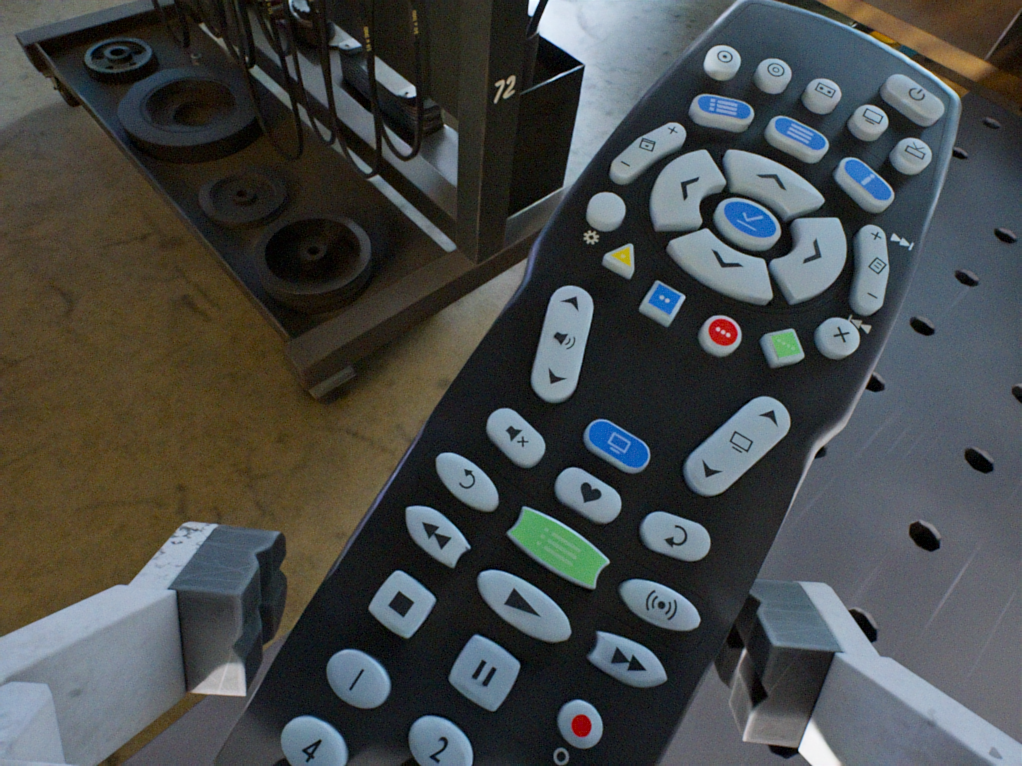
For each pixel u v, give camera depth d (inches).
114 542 40.01
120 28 59.56
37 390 45.43
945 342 11.82
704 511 3.68
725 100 4.59
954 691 8.39
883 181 4.42
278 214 48.27
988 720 8.23
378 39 40.28
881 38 38.57
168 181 49.54
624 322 4.06
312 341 40.67
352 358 42.47
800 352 3.95
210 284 52.06
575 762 3.23
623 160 4.38
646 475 3.74
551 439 3.79
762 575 9.05
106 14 59.17
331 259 45.94
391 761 3.20
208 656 3.41
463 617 3.44
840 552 9.34
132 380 46.52
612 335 4.03
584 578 3.45
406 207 59.02
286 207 49.04
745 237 4.22
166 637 3.26
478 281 47.01
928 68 48.15
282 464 43.86
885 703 3.11
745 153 4.45
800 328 4.10
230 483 42.79
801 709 3.49
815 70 4.84
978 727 2.92
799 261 4.17
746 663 3.72
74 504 41.13
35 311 49.16
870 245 4.24
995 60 27.28
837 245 4.22
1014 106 46.16
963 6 29.89
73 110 62.69
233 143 51.18
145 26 60.86
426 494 3.65
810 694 3.45
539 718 3.29
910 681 3.17
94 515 40.84
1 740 2.35
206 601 3.28
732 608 3.55
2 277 50.70
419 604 3.37
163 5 60.83
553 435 3.80
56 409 44.73
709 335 3.96
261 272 42.46
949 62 28.11
